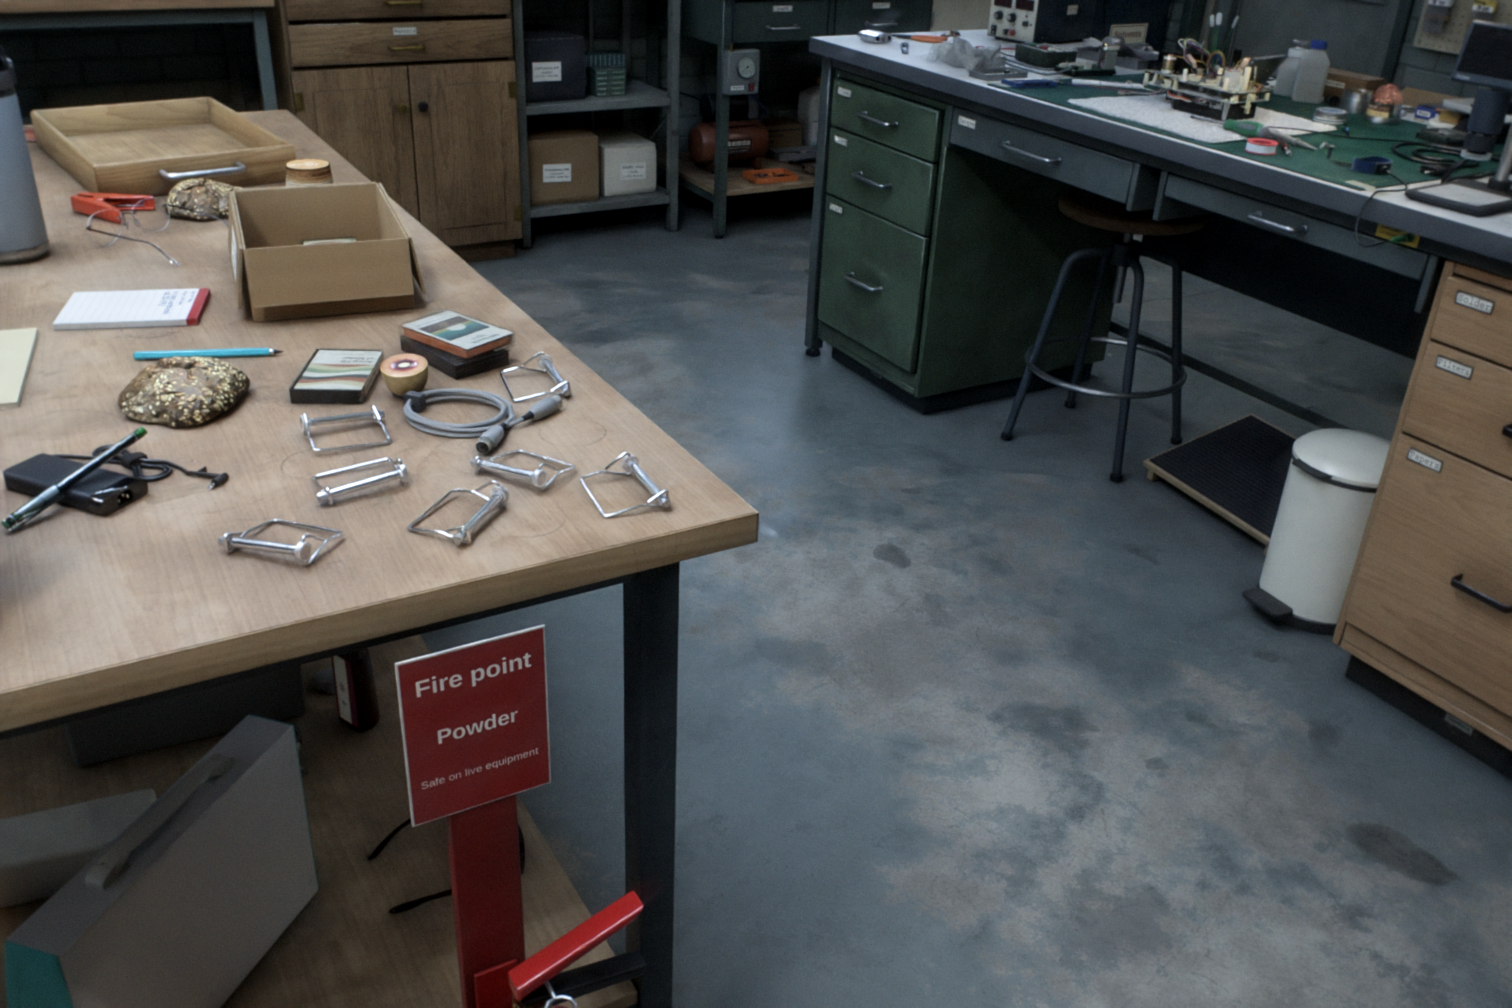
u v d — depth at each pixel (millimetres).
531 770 1083
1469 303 1947
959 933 1766
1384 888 1878
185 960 1275
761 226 4780
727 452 3070
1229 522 2865
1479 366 1955
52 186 1936
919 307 3154
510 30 3956
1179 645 2420
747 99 4725
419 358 1308
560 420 1275
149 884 1201
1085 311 3426
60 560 1005
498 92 4015
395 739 1755
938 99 2934
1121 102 2594
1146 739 2164
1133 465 3103
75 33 3880
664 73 4884
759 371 3528
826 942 1742
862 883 1842
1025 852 1912
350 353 1365
